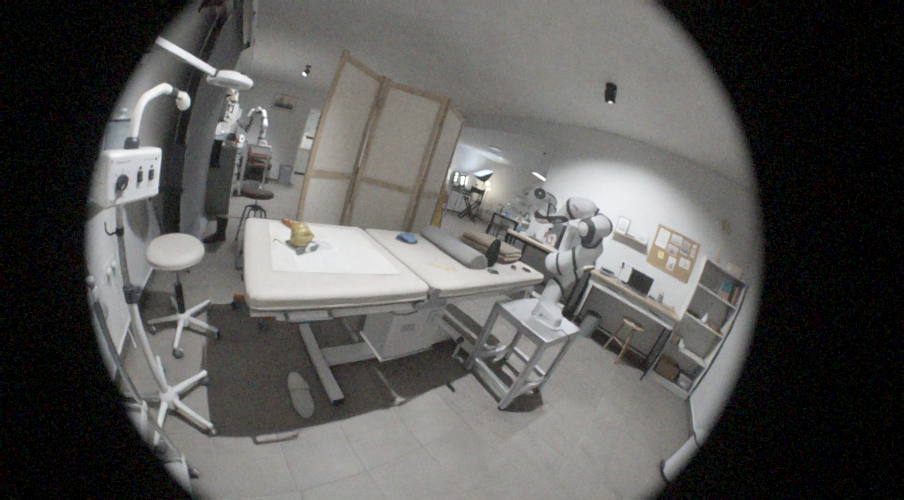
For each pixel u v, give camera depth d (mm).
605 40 1034
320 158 1340
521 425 1168
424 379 1399
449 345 1806
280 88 4732
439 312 1466
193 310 1025
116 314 519
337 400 1002
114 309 506
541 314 1325
